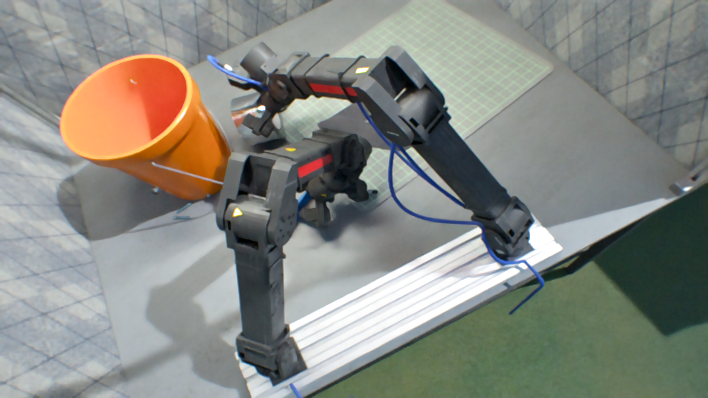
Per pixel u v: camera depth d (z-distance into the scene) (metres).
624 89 0.874
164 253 0.952
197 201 0.998
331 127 1.019
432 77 1.040
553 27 0.964
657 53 0.758
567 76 0.981
